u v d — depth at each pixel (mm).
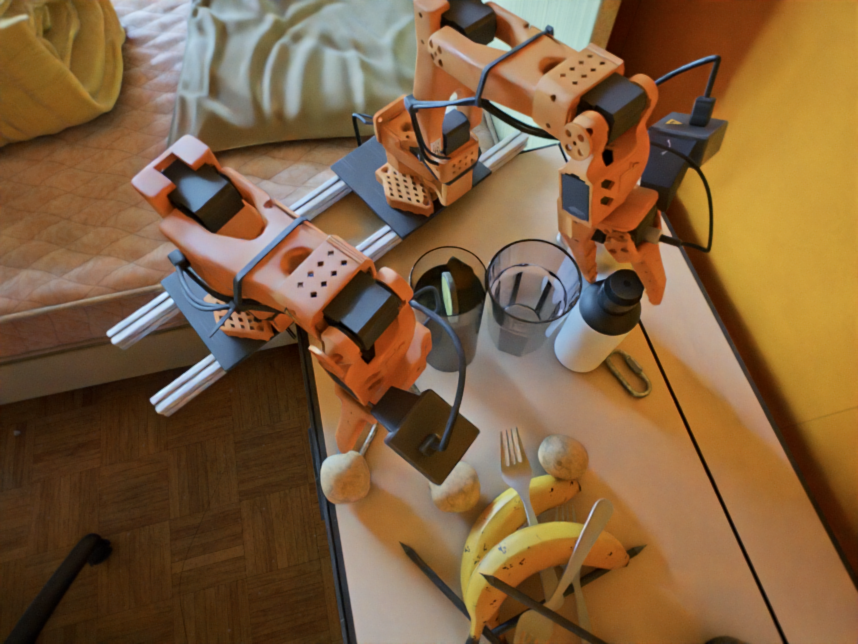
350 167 607
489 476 485
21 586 1170
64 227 923
